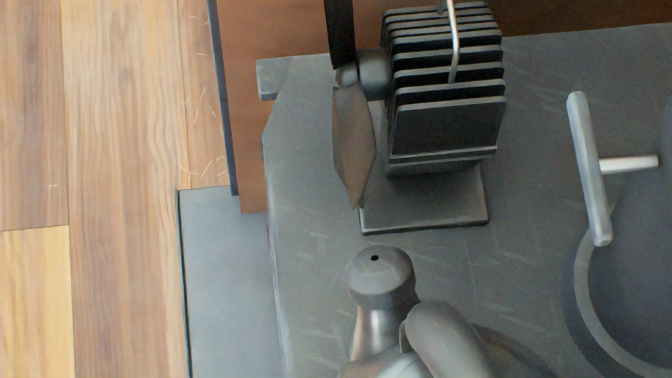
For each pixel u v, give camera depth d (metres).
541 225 0.837
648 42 0.888
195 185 1.778
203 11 1.879
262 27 0.997
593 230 0.619
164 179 1.781
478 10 0.740
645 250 0.687
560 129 0.862
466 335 0.626
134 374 1.680
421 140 0.754
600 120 0.865
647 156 0.631
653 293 0.707
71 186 1.774
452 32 0.689
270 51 1.029
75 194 1.770
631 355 0.783
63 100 1.822
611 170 0.630
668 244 0.660
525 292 0.820
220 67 1.107
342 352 0.803
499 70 0.722
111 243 1.745
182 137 1.804
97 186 1.775
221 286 1.303
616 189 0.847
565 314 0.812
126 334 1.699
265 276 1.308
